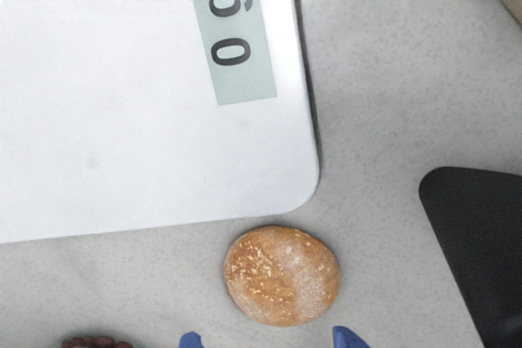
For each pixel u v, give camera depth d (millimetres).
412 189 220
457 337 258
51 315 285
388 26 189
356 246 238
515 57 189
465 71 193
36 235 234
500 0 180
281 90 187
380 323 259
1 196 226
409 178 218
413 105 202
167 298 268
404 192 221
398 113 204
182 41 182
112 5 179
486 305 138
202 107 194
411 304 251
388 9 186
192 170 208
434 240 231
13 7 184
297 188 206
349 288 251
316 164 200
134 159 208
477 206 178
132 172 212
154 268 259
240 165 204
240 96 189
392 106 203
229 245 247
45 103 201
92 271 265
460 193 187
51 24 185
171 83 191
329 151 216
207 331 277
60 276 270
